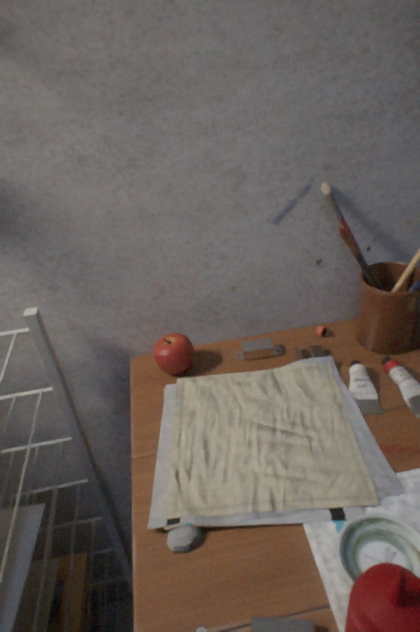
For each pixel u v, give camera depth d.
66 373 0.830
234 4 0.572
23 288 0.727
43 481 0.969
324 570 0.497
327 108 0.659
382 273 0.792
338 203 0.741
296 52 0.613
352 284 0.832
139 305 0.779
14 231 0.676
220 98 0.627
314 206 0.736
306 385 0.724
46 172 0.640
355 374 0.712
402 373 0.707
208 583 0.500
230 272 0.775
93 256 0.718
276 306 0.829
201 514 0.554
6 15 0.541
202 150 0.660
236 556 0.521
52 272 0.721
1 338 0.768
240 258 0.764
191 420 0.685
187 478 0.604
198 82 0.612
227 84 0.619
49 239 0.691
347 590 0.479
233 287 0.790
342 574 0.472
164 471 0.619
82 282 0.738
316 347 0.780
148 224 0.705
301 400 0.699
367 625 0.302
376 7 0.601
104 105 0.608
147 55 0.586
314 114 0.660
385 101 0.667
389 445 0.626
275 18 0.588
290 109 0.650
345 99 0.656
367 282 0.790
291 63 0.619
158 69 0.596
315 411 0.679
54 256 0.707
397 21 0.614
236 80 0.619
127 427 0.927
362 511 0.546
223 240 0.740
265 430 0.658
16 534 0.719
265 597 0.484
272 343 0.791
